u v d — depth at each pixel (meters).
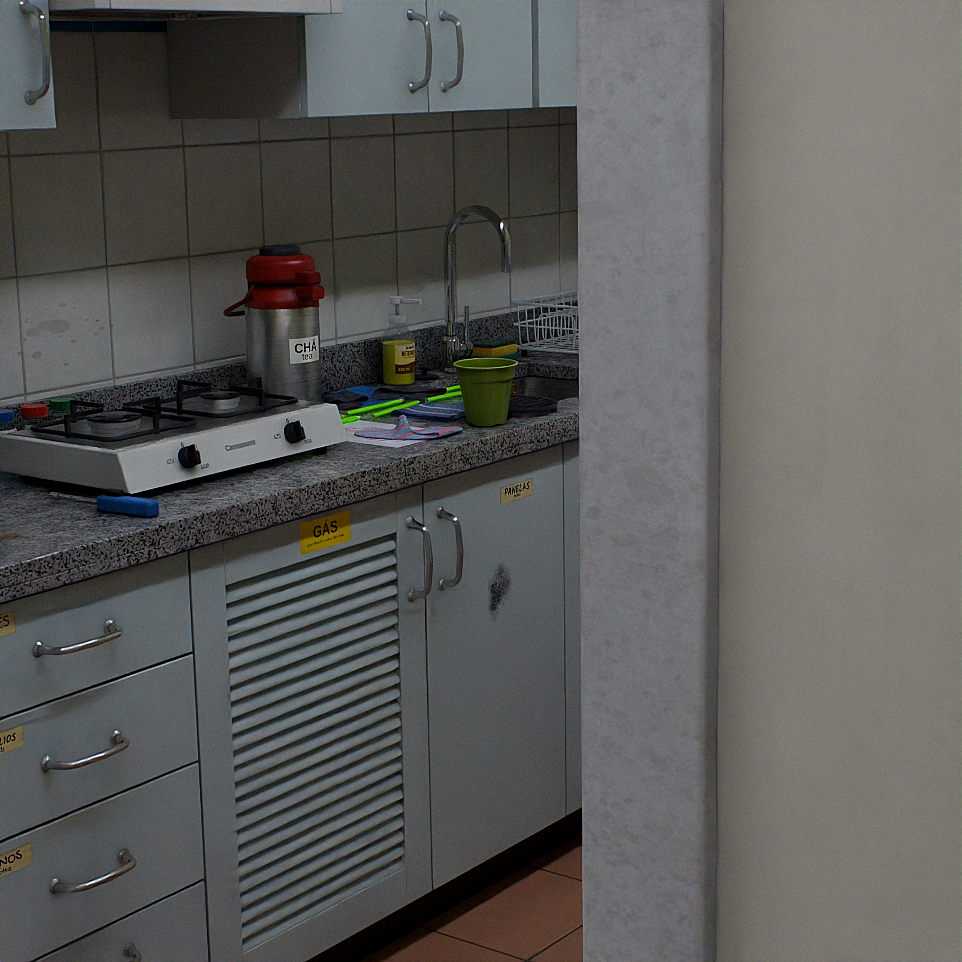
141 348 3.432
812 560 0.610
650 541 0.632
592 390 0.635
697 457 0.615
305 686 3.043
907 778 0.604
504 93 3.666
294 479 3.001
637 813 0.655
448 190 4.095
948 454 0.576
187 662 2.817
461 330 4.151
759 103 0.593
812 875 0.631
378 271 3.938
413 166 3.991
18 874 2.600
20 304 3.201
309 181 3.740
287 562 2.971
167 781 2.812
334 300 3.841
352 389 3.823
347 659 3.132
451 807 3.395
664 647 0.636
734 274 0.609
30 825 2.608
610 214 0.618
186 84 3.387
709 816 0.643
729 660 0.636
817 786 0.624
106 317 3.357
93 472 2.889
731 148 0.601
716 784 0.645
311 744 3.072
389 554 3.187
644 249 0.613
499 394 3.401
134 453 2.874
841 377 0.593
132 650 2.725
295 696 3.036
